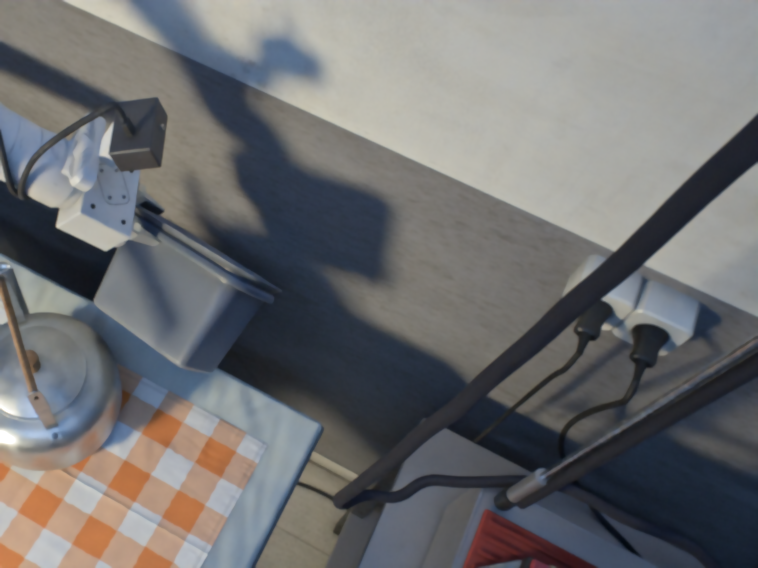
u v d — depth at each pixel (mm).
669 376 977
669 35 623
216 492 998
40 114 1227
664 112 681
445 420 593
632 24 631
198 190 1176
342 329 1310
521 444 1327
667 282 846
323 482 1927
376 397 1464
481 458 1147
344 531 1640
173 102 1027
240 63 901
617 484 1273
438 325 1149
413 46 758
